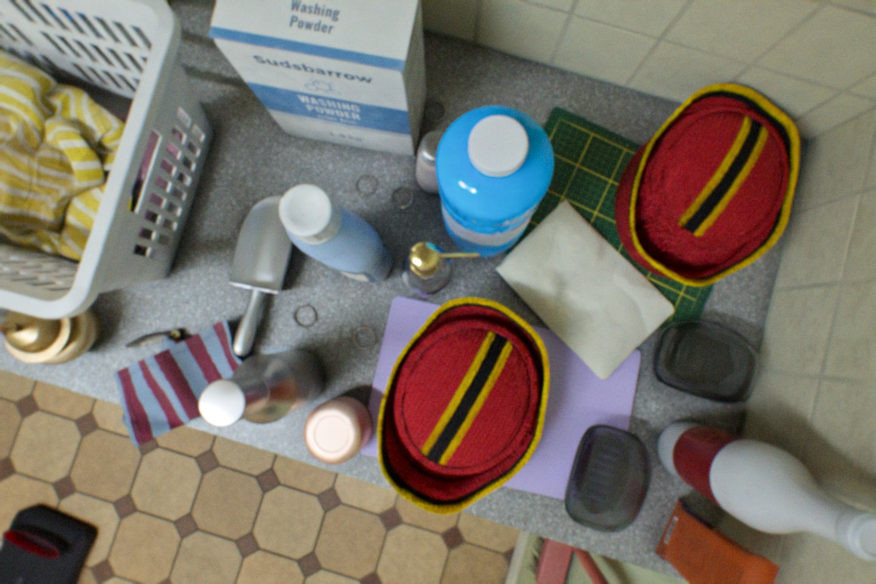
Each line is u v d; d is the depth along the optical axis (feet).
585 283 2.160
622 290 2.121
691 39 1.836
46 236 2.112
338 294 2.171
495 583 4.894
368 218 2.199
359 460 2.112
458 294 2.171
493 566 4.907
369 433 2.040
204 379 2.118
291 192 1.351
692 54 1.913
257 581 4.896
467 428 1.764
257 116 2.239
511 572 4.795
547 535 2.087
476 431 1.772
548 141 1.480
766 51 1.786
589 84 2.251
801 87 1.914
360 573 4.902
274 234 2.182
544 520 2.092
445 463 1.817
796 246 2.113
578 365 2.132
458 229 1.799
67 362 2.008
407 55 1.517
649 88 2.208
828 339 1.795
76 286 1.482
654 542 2.084
